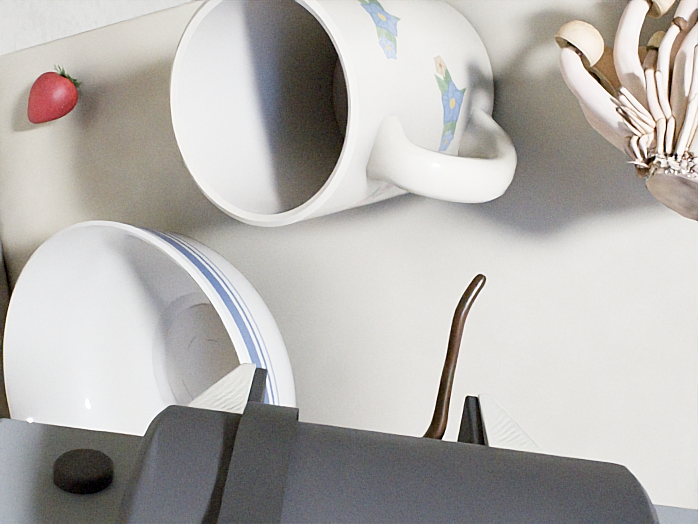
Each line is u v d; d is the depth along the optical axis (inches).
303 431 3.66
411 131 14.11
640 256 15.11
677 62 12.24
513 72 15.78
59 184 22.13
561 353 16.08
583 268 15.65
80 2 26.50
